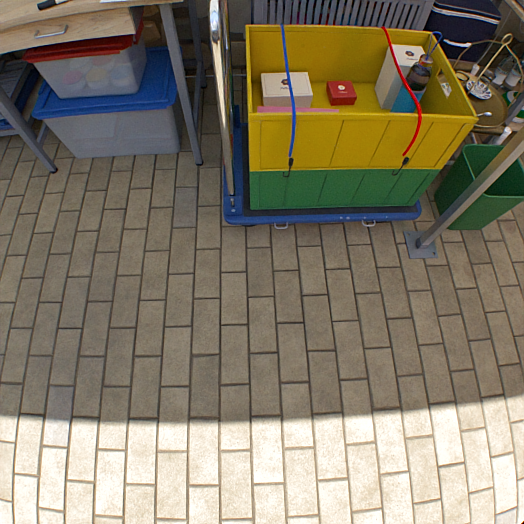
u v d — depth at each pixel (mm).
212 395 1037
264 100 1015
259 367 1074
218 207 1329
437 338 1111
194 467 949
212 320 1138
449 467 939
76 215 1313
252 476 944
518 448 950
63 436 975
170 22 843
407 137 842
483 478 918
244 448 973
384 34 940
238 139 1292
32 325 1124
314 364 1078
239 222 1142
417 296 1175
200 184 1376
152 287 1187
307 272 1213
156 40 1512
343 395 1038
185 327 1129
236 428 997
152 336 1113
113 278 1200
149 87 1198
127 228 1290
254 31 933
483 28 1116
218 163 1423
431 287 1193
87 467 940
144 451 965
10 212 1321
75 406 1015
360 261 1232
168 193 1357
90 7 754
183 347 1099
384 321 1138
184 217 1309
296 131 818
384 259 1236
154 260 1231
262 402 1029
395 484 925
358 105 1061
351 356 1089
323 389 1046
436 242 1268
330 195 1087
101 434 982
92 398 1026
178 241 1264
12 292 1174
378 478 934
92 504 894
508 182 1150
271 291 1183
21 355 1078
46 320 1132
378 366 1075
